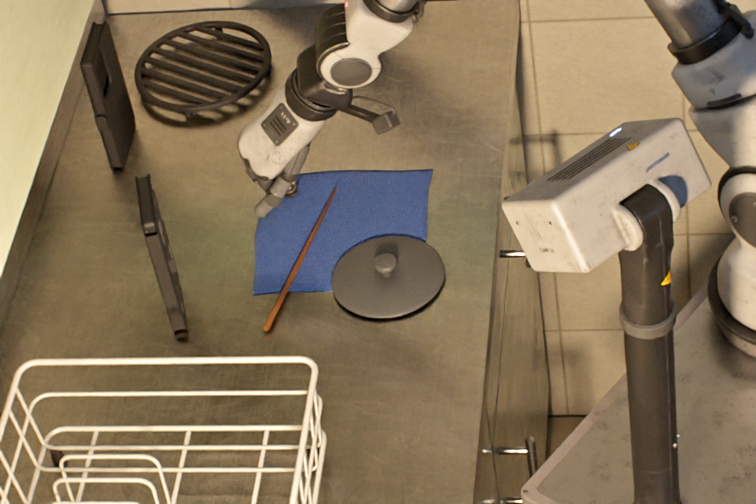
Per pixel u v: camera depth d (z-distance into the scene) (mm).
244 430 2078
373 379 2105
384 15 2004
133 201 2366
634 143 1639
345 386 2104
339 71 2056
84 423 2115
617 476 1951
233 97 2455
